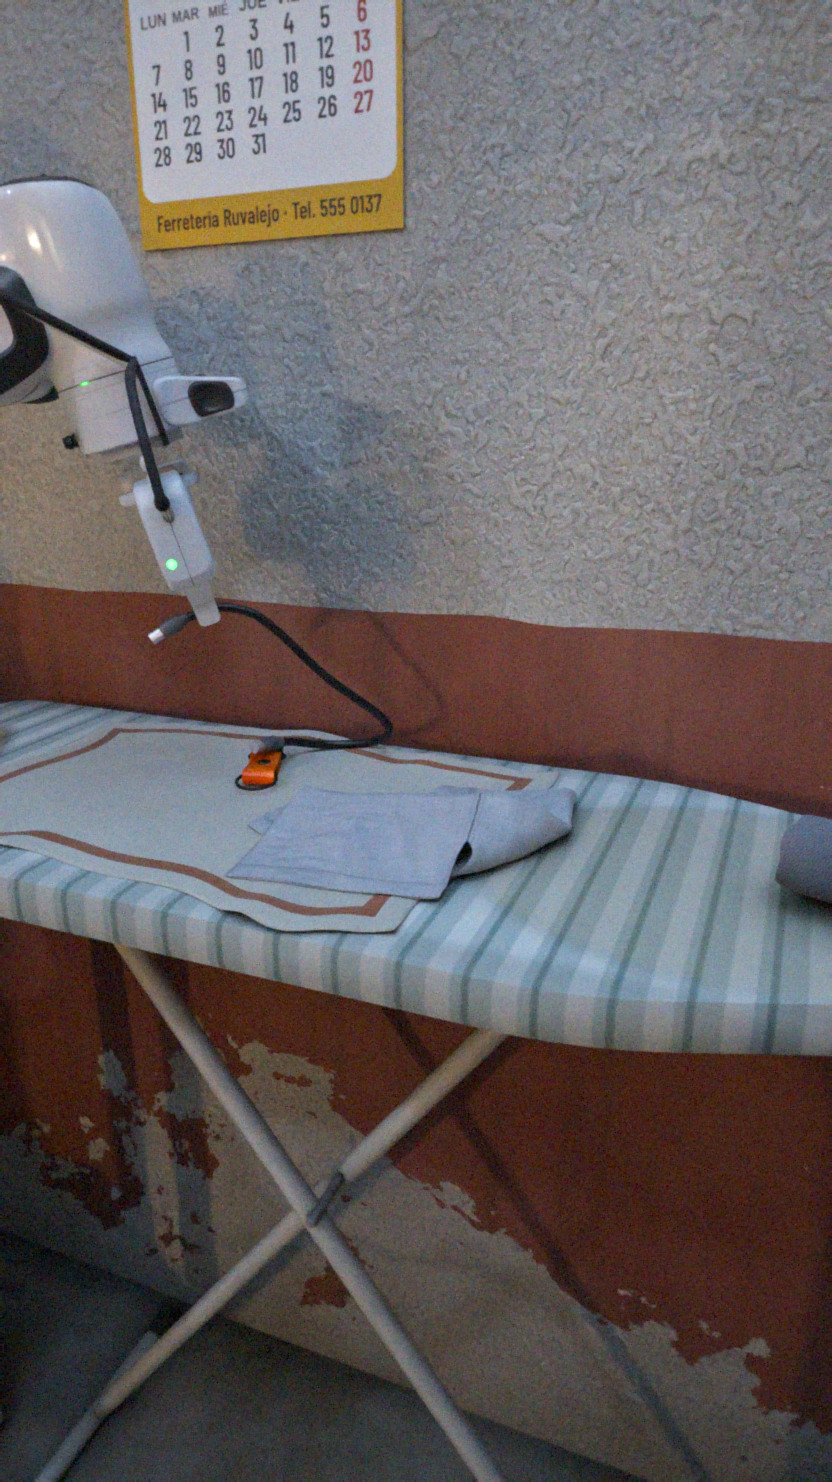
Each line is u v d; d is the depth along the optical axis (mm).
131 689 1045
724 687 803
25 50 876
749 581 772
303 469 892
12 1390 1201
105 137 871
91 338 640
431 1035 1026
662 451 768
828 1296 934
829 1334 946
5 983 1270
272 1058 1126
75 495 999
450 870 626
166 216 866
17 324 643
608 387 770
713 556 777
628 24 693
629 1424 1080
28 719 991
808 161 676
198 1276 1296
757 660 787
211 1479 1098
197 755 878
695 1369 1022
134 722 979
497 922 582
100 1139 1290
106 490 983
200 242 861
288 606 940
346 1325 1212
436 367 818
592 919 585
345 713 951
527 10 714
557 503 812
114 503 983
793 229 691
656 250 728
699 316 730
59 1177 1349
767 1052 512
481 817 660
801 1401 982
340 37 766
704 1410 1034
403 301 812
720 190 701
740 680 797
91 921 625
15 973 1257
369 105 772
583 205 738
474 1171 1058
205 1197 1243
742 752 813
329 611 924
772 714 795
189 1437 1144
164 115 840
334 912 589
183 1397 1192
